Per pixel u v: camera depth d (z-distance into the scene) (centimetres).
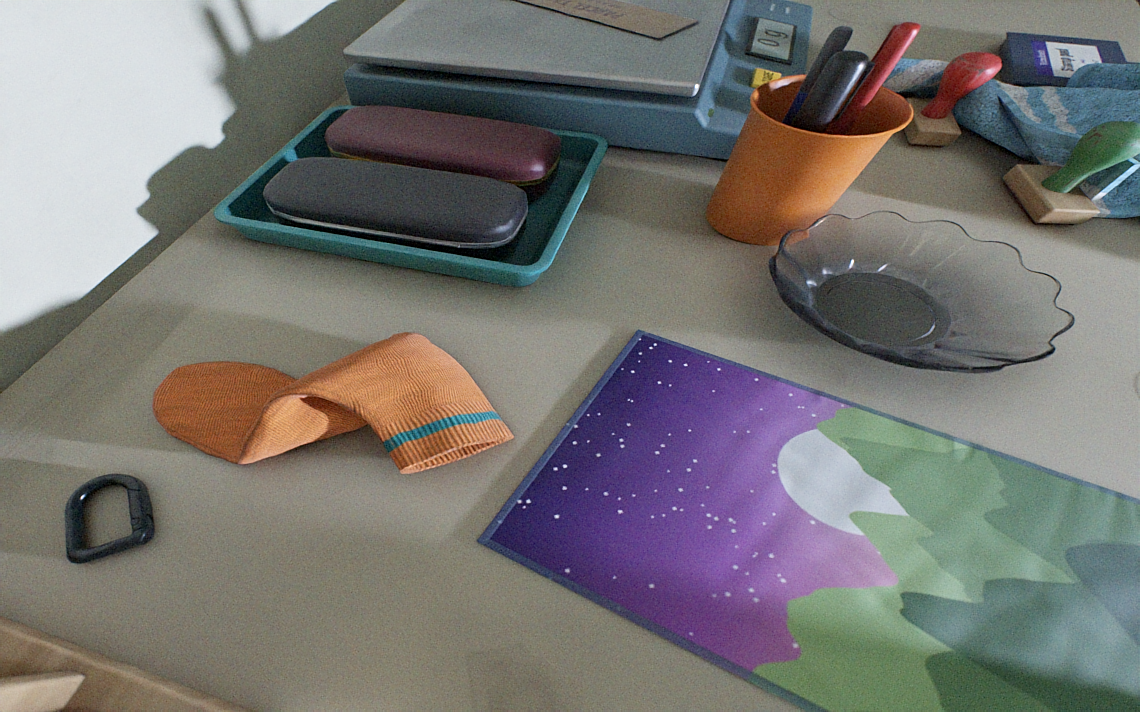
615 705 19.7
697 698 19.8
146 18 32.1
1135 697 19.2
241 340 31.2
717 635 20.9
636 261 34.2
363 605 22.1
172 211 38.5
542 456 25.9
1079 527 22.9
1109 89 37.6
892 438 25.8
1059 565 22.0
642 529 23.5
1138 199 34.3
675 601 21.7
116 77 31.7
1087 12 54.3
